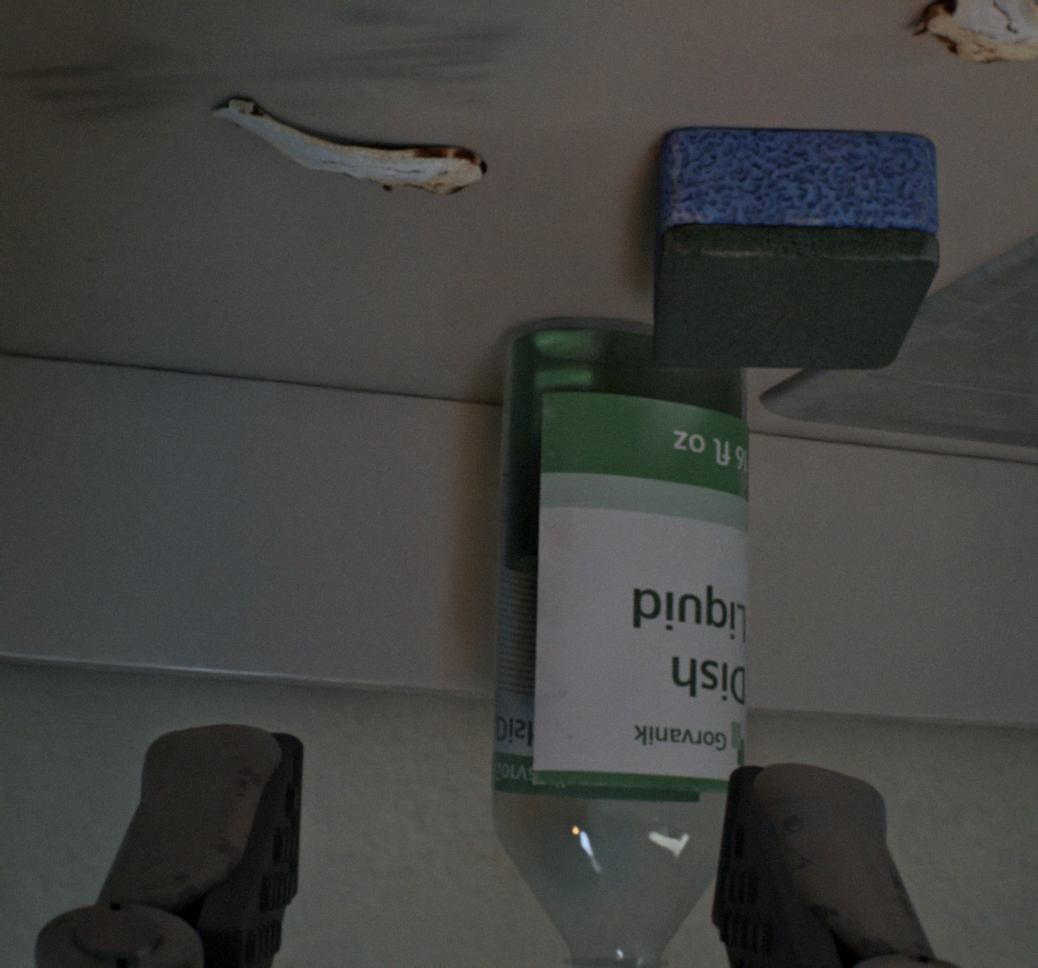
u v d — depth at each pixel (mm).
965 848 784
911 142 481
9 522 678
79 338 671
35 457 685
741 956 172
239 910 151
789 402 710
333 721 719
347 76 462
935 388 693
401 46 446
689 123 484
